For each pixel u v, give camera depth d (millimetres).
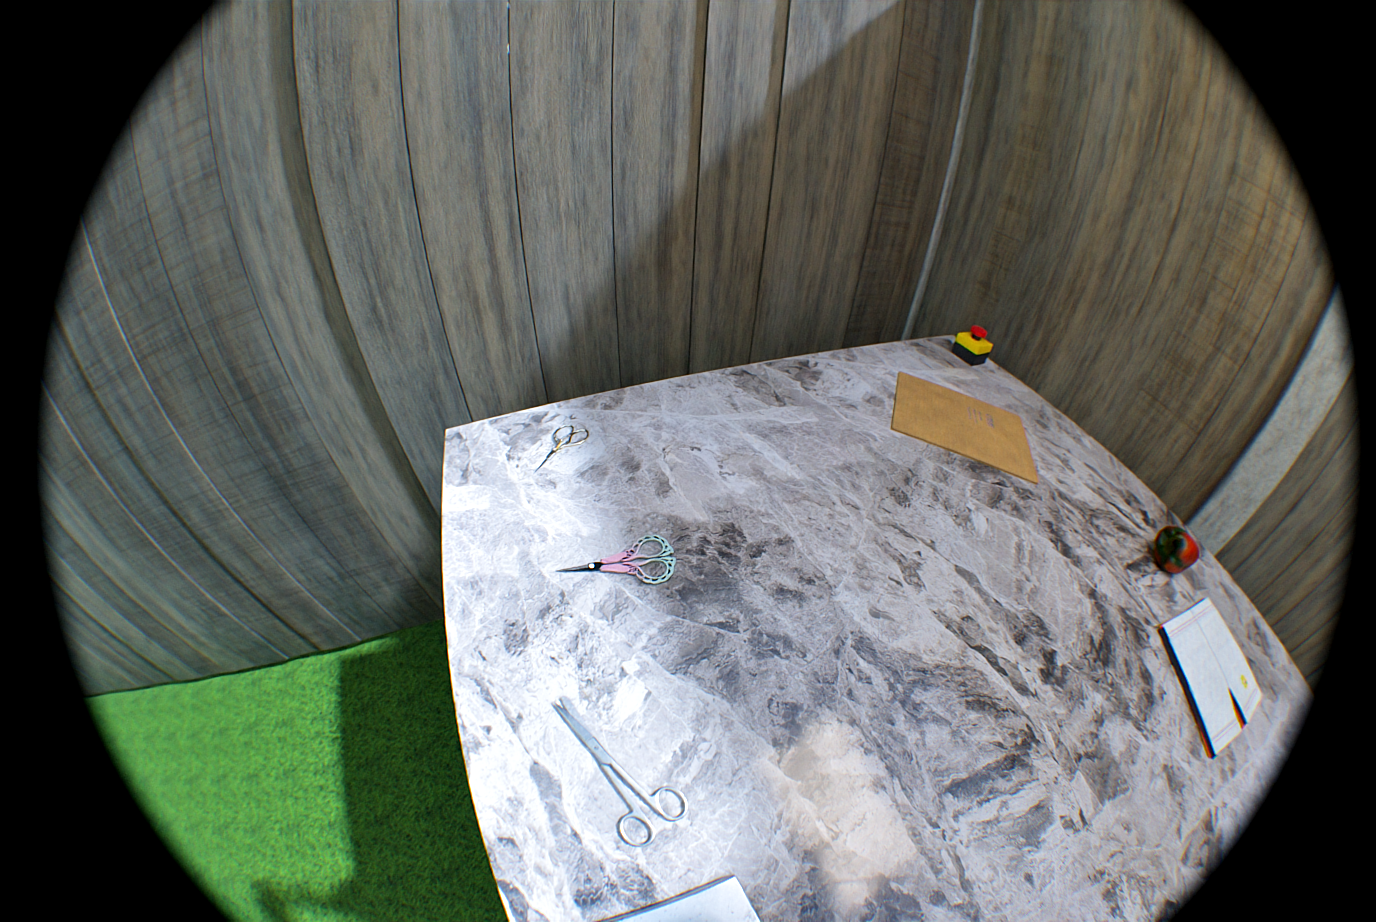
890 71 590
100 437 259
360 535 733
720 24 446
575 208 574
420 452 697
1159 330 504
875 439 607
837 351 821
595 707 310
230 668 691
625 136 529
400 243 472
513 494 486
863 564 436
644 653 353
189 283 299
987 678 326
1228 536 396
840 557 443
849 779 268
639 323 763
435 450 711
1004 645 352
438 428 688
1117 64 335
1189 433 484
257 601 658
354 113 322
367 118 337
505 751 270
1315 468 213
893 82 610
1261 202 208
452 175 451
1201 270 378
